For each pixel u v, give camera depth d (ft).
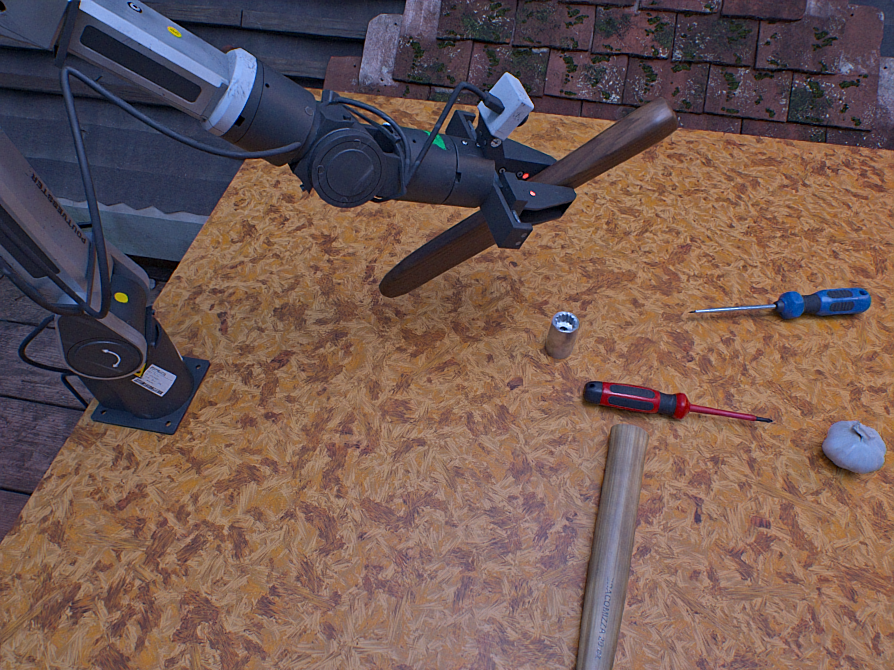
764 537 1.746
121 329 1.591
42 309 5.768
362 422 1.976
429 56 4.296
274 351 2.152
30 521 1.770
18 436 4.933
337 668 1.537
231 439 1.936
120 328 1.588
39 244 1.386
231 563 1.697
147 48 1.135
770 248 2.482
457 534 1.749
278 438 1.939
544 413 1.998
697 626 1.600
